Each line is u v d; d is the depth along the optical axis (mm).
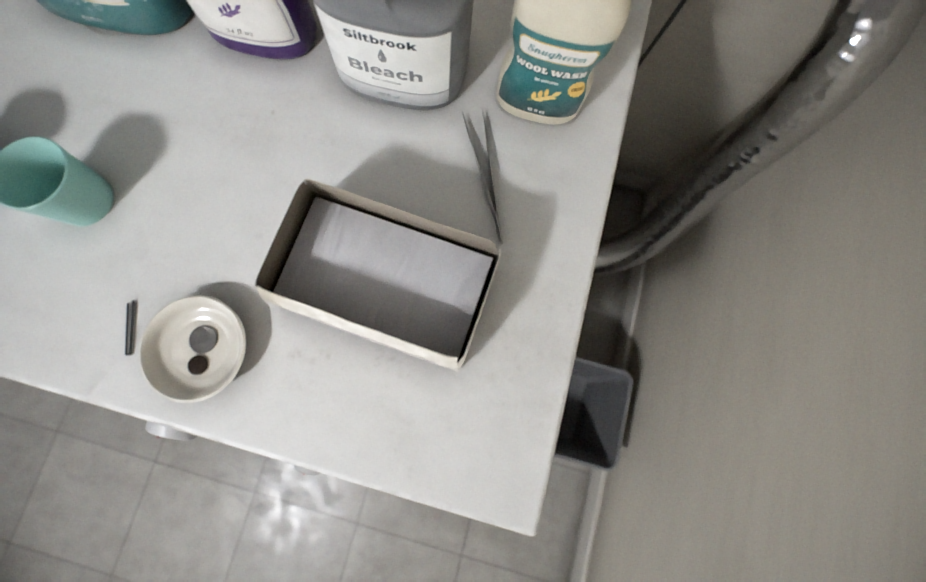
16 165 387
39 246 421
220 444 1314
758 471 693
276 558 1255
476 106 454
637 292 1324
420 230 406
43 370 399
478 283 385
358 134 447
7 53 462
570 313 413
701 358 927
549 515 1282
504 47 468
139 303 411
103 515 1273
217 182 435
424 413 394
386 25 341
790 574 590
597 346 1379
